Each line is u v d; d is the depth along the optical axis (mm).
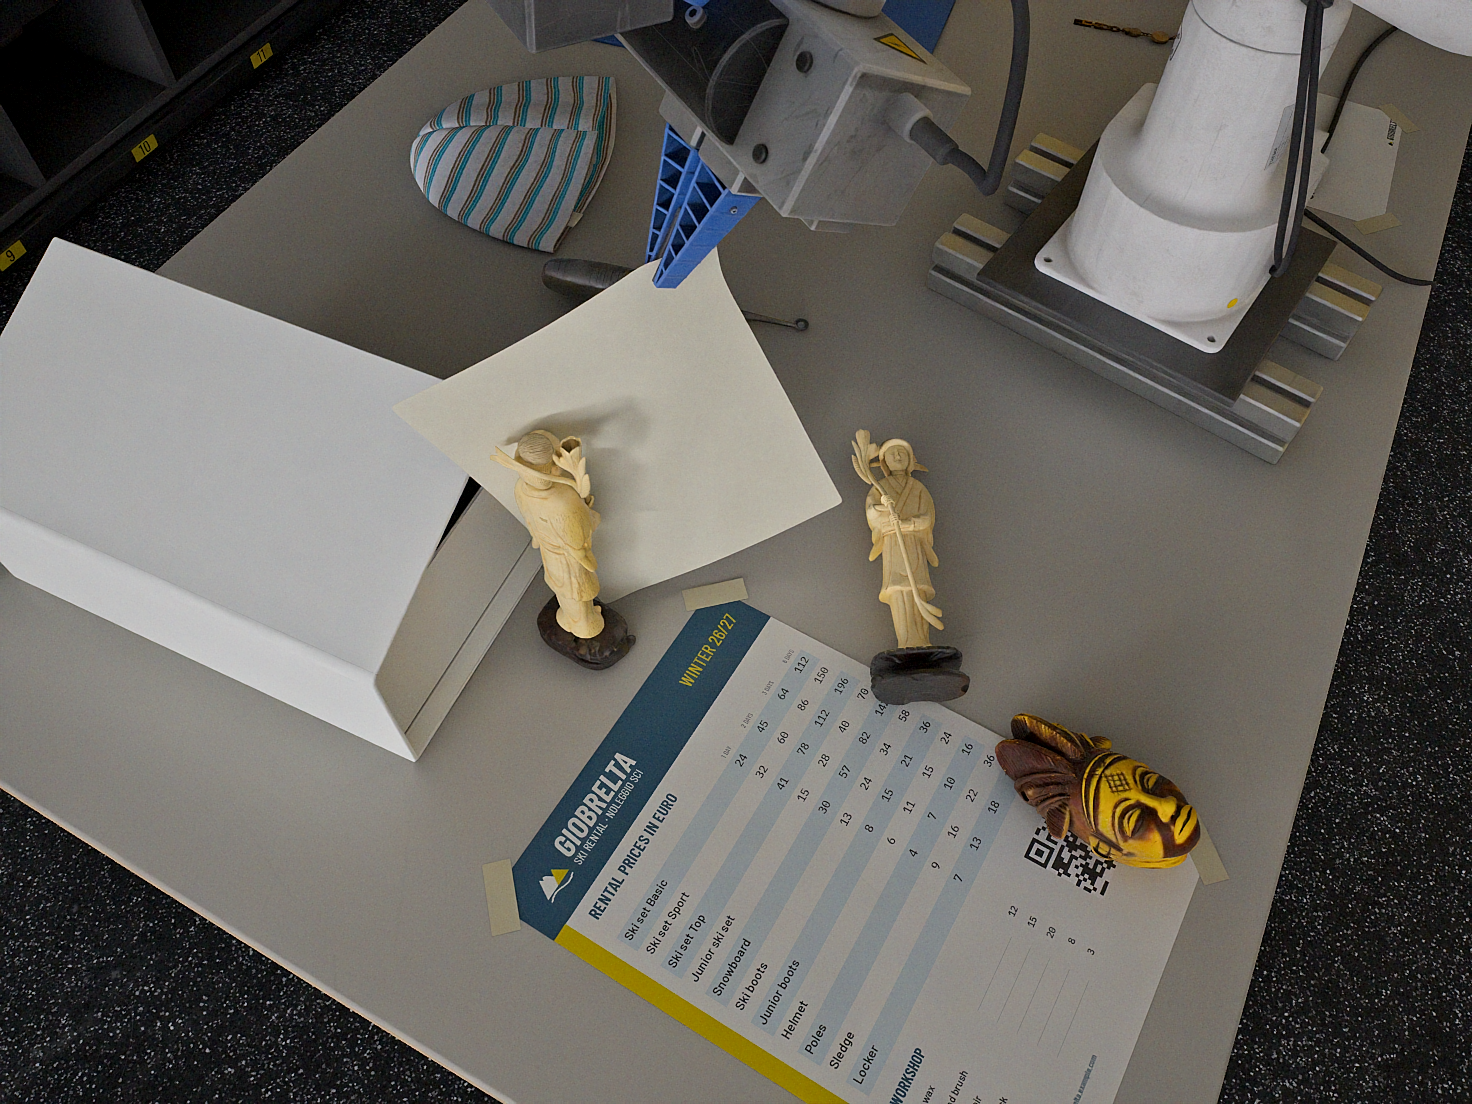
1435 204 842
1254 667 628
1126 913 553
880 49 348
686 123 410
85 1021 1207
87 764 587
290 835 568
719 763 593
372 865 561
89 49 1921
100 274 581
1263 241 655
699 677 619
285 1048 1197
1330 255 809
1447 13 486
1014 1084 510
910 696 603
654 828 573
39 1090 1169
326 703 571
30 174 1731
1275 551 670
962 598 649
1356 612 1508
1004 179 848
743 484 580
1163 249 662
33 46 1954
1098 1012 528
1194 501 689
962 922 550
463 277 783
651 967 536
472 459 512
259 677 588
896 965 538
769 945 543
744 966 537
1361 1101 1182
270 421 548
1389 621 1501
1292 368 749
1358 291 733
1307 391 685
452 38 935
